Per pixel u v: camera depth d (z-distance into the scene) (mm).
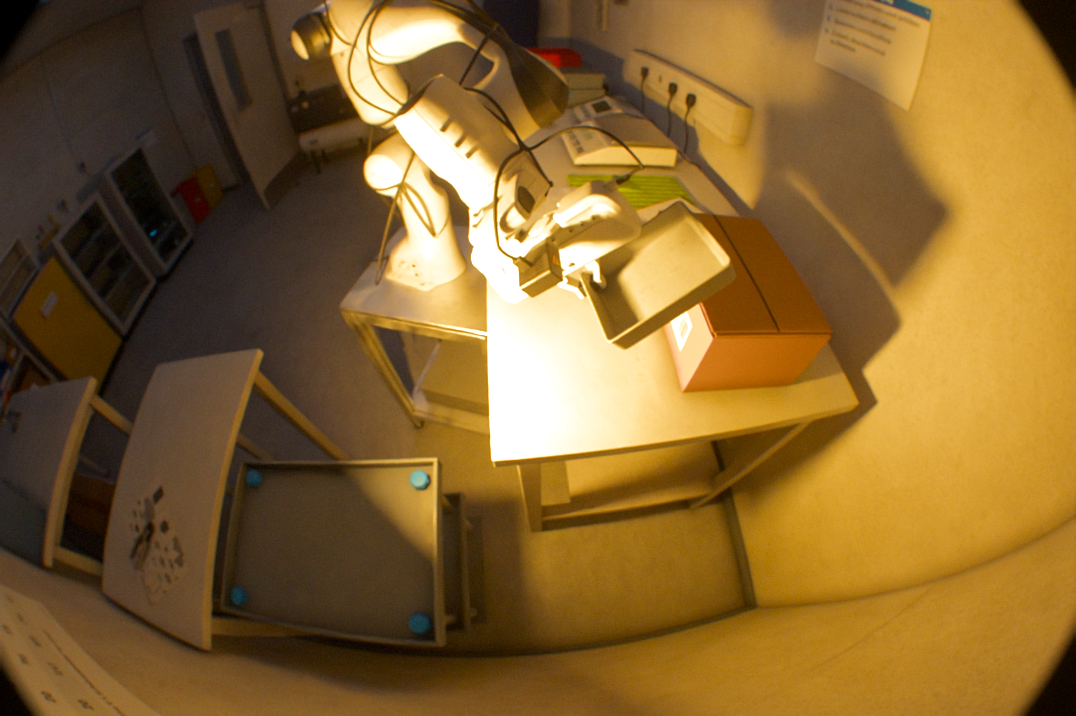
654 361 601
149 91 1735
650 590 1078
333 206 2629
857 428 606
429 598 565
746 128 828
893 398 500
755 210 910
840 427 663
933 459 385
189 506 567
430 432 1465
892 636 237
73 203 1249
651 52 1267
